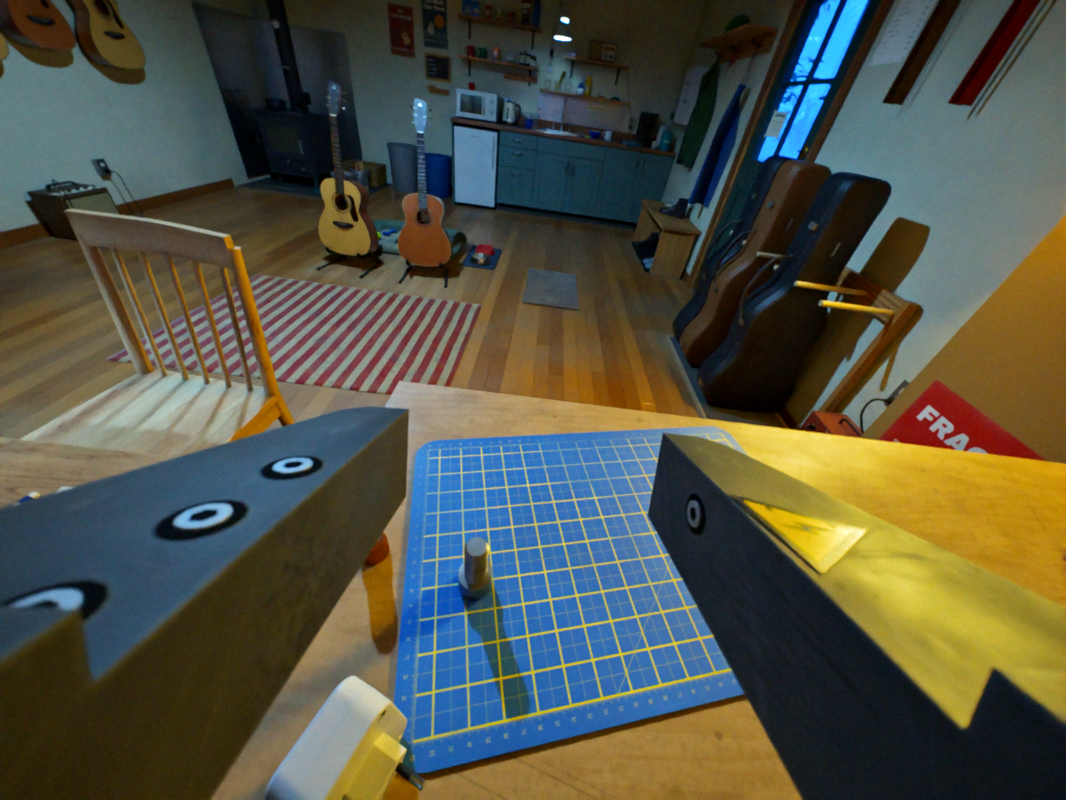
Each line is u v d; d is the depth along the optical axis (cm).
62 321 190.2
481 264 319.7
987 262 116.2
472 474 43.9
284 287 246.3
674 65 427.0
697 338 212.7
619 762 26.3
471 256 322.7
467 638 30.8
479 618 32.1
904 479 53.0
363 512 7.3
